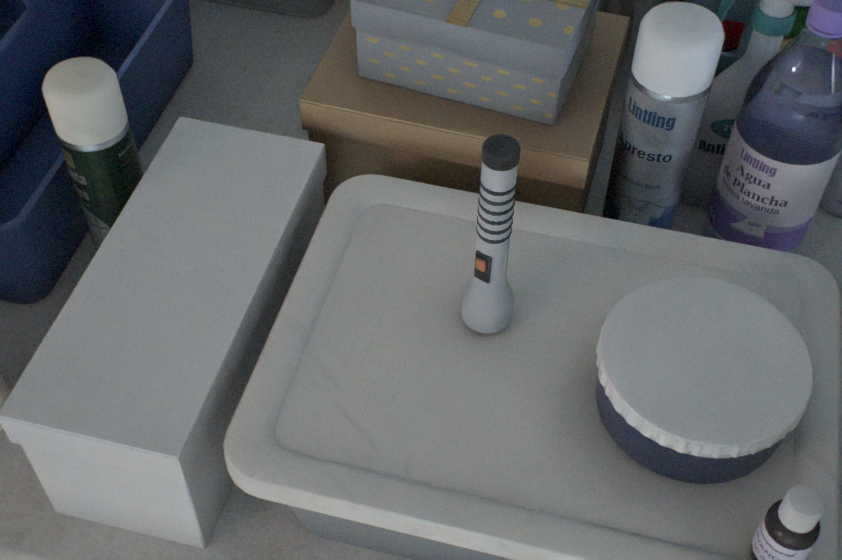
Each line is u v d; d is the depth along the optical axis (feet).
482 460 2.262
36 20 3.380
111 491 2.461
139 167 2.886
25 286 2.961
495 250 2.274
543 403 2.355
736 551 2.138
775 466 2.263
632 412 2.118
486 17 2.707
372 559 2.567
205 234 2.631
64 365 2.376
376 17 2.761
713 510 2.195
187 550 2.576
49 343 2.414
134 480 2.387
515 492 2.215
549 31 2.674
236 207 2.691
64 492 2.531
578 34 2.726
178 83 3.620
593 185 3.383
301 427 2.307
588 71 2.973
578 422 2.325
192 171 2.770
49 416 2.292
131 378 2.357
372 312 2.511
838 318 2.507
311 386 2.375
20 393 2.328
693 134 2.822
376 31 2.795
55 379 2.352
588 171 2.830
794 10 2.843
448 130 2.813
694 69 2.628
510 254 2.632
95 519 2.606
